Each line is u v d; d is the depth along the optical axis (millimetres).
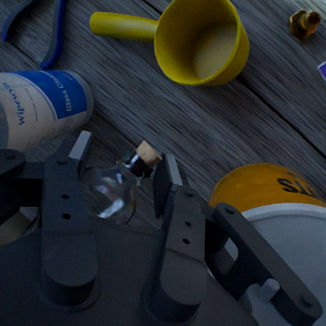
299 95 279
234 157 314
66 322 52
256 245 98
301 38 256
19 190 99
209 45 273
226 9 225
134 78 310
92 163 356
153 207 358
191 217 92
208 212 118
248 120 298
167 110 313
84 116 309
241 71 284
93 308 57
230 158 315
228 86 291
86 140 134
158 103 313
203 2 230
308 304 75
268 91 285
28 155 373
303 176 304
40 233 72
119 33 258
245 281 95
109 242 77
